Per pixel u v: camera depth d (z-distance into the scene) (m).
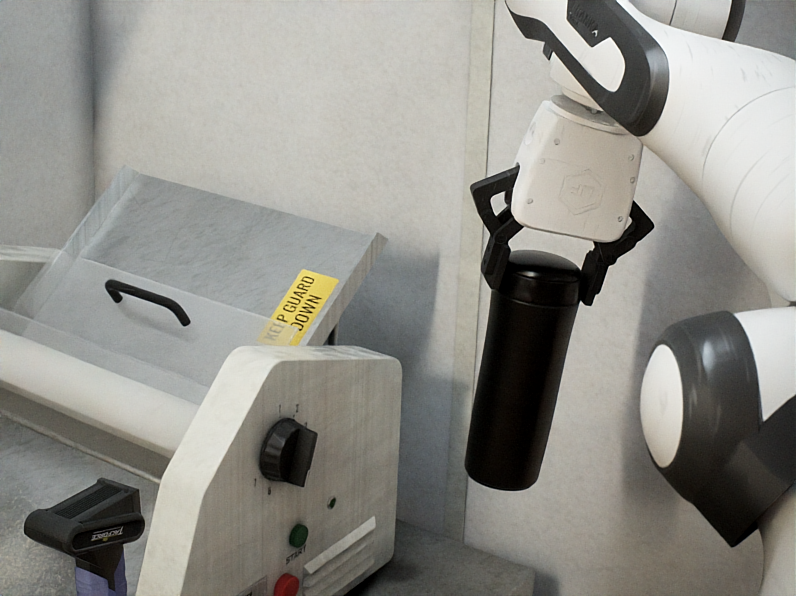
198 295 1.685
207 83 1.926
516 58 1.635
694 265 1.561
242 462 1.414
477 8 1.647
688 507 1.635
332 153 1.828
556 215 1.230
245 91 1.890
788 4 1.425
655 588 1.687
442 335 1.792
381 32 1.739
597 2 0.982
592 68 0.976
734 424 0.760
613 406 1.666
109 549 1.173
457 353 1.781
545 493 1.754
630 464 1.670
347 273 1.628
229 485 1.405
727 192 0.846
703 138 0.885
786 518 0.761
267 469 1.435
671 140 0.914
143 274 1.736
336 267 1.639
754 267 0.833
